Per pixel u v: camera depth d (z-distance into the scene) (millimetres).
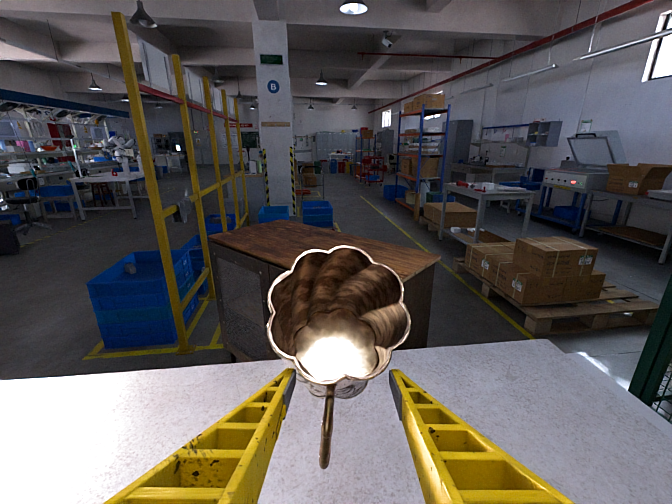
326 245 1446
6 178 4682
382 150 15176
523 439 456
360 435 463
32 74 10147
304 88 12185
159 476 78
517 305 2288
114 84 11290
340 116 17801
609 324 2247
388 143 14736
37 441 454
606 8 4529
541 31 5297
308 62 8511
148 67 1665
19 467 418
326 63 8579
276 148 5223
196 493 71
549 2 5169
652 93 3999
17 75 9593
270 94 4951
